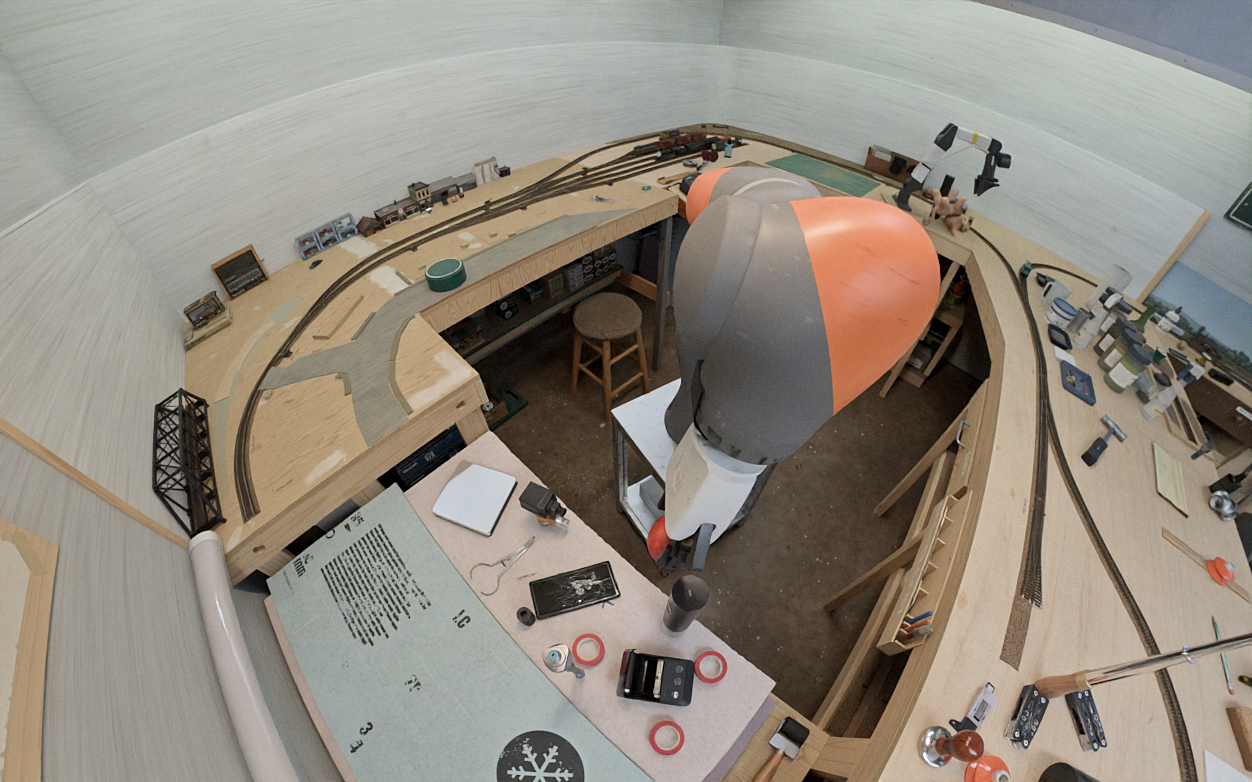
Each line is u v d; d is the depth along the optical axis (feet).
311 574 2.153
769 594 4.976
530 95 5.463
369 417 2.535
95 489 1.124
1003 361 3.169
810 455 6.526
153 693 0.868
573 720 1.764
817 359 0.711
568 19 5.109
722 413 0.928
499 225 4.547
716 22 7.246
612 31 5.779
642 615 2.265
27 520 0.724
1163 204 3.627
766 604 4.883
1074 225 4.904
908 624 1.983
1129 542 1.824
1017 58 4.232
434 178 5.138
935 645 1.637
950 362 8.204
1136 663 0.906
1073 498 2.104
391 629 2.000
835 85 6.666
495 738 1.664
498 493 2.730
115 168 2.121
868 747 1.480
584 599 2.292
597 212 4.757
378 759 1.493
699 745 1.752
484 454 3.022
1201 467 2.201
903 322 0.664
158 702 0.863
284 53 2.863
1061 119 4.260
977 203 6.058
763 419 0.869
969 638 1.600
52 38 1.303
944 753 1.176
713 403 0.946
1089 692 1.225
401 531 2.444
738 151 7.095
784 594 4.967
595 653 2.100
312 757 1.433
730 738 1.772
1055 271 4.825
